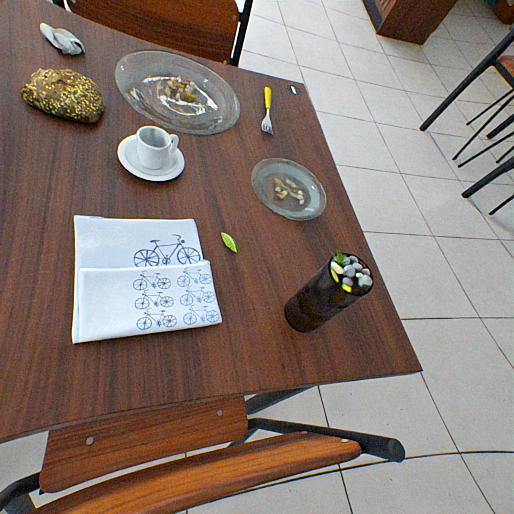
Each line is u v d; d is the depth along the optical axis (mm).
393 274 1779
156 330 448
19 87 609
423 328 1648
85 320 425
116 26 915
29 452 961
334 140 2268
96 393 405
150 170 605
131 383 422
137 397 416
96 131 616
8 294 432
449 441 1383
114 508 330
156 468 444
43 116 594
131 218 545
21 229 479
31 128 573
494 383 1610
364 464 1223
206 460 437
